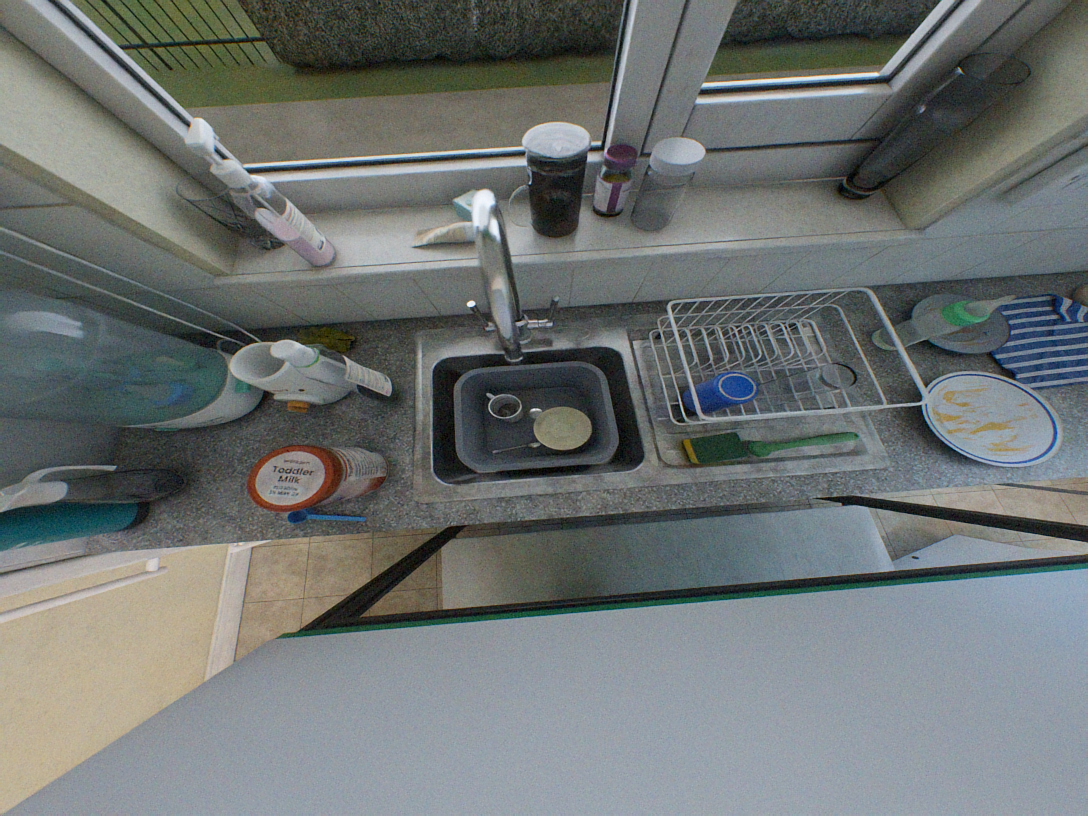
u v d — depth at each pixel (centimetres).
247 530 47.5
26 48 27.2
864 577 49.3
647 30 29.1
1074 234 48.1
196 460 51.0
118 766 25.1
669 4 27.5
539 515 47.6
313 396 48.0
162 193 36.3
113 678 86.5
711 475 48.9
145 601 95.1
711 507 131.6
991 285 59.8
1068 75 30.2
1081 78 29.5
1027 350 55.0
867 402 52.7
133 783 23.6
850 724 23.7
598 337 57.1
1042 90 31.7
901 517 129.4
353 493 42.6
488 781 21.6
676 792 20.0
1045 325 56.5
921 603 39.1
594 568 104.3
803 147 42.1
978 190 38.2
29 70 27.2
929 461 49.4
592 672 31.5
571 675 31.3
